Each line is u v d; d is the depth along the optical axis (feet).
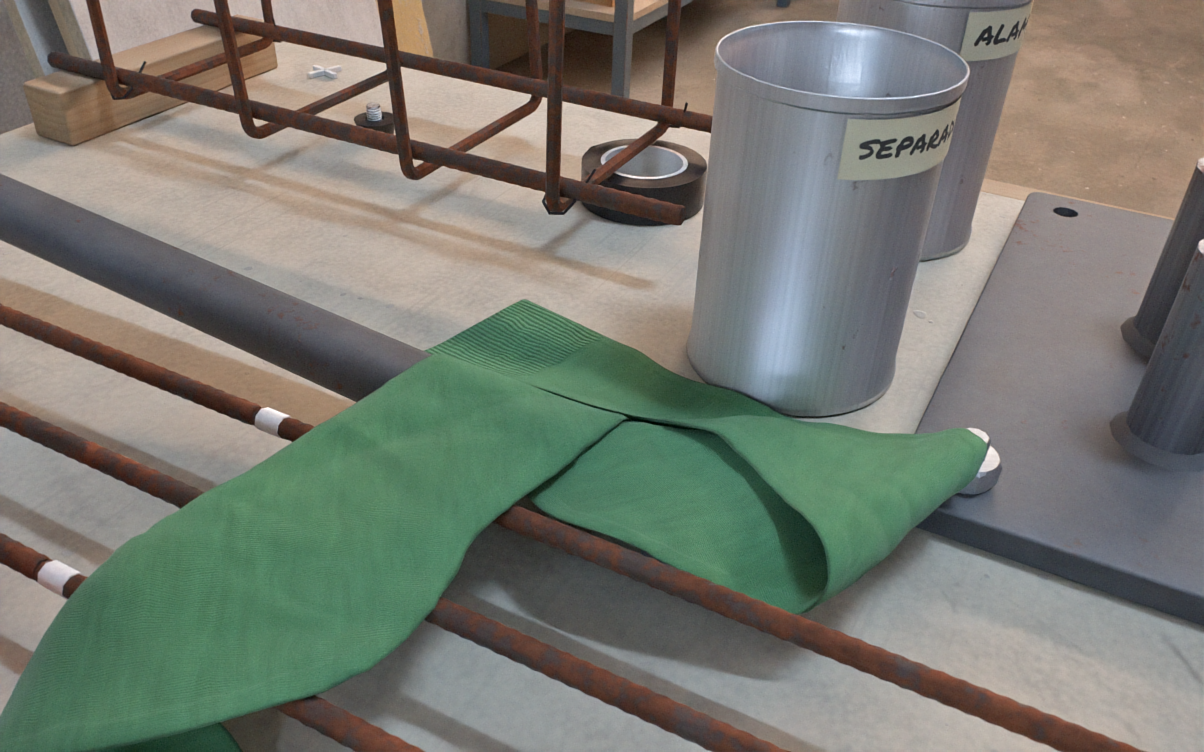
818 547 0.861
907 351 1.255
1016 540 0.945
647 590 0.920
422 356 1.031
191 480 1.026
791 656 0.863
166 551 0.752
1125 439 1.055
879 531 0.835
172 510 0.990
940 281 1.402
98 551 0.943
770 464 0.907
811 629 0.743
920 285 1.391
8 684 0.820
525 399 0.973
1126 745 0.670
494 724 0.800
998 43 1.281
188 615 0.720
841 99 0.927
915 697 0.832
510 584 0.922
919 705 0.825
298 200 1.558
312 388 1.160
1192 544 0.937
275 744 0.781
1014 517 0.960
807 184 0.985
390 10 1.322
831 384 1.117
